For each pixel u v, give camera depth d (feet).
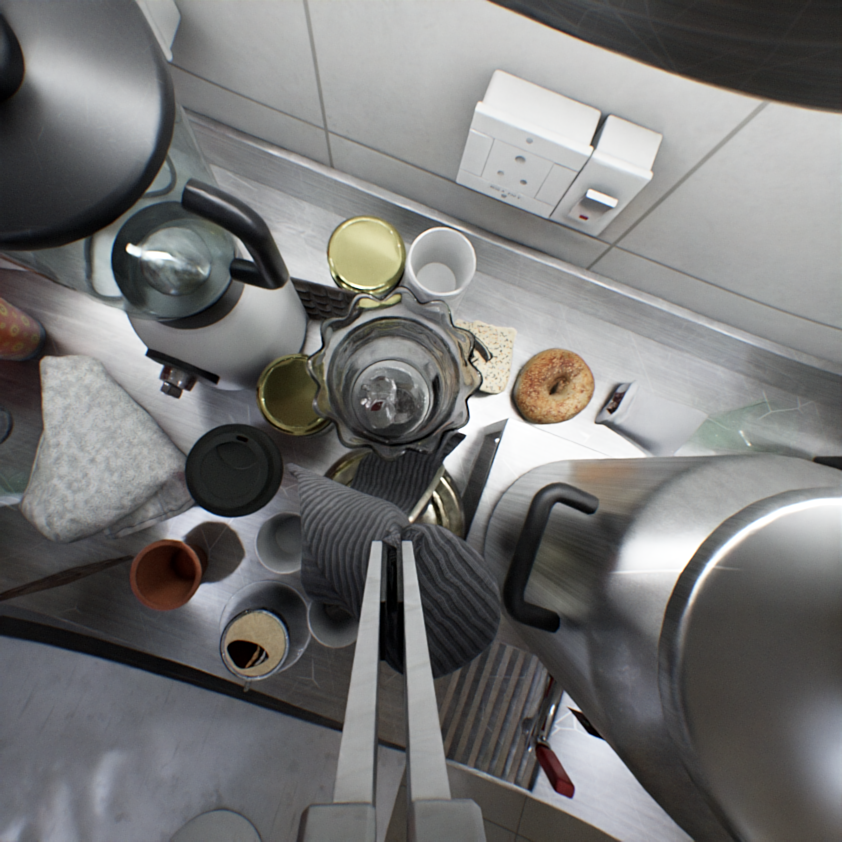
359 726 0.362
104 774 2.233
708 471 0.800
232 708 2.282
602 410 1.974
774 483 0.754
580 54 1.000
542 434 1.606
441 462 1.261
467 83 1.166
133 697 2.264
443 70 1.156
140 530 1.840
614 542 0.798
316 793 2.268
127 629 1.805
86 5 0.749
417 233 1.882
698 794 0.694
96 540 1.828
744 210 1.231
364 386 1.596
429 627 0.634
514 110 1.086
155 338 1.459
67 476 1.694
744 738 0.621
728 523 0.686
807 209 1.178
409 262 1.481
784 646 0.625
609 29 0.295
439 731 0.359
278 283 1.096
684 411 1.877
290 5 1.158
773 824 0.618
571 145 1.077
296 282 1.562
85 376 1.774
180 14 1.335
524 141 1.108
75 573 1.530
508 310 1.997
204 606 1.827
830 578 0.638
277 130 1.642
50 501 1.667
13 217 0.717
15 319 1.707
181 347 1.463
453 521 1.401
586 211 1.239
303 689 1.819
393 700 1.832
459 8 1.004
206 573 1.838
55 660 2.263
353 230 1.680
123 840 2.219
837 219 1.186
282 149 1.733
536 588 1.039
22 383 1.867
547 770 1.251
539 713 1.397
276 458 1.582
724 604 0.640
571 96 1.095
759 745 0.619
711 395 2.009
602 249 1.599
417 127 1.374
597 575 0.797
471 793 4.486
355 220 1.683
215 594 1.833
